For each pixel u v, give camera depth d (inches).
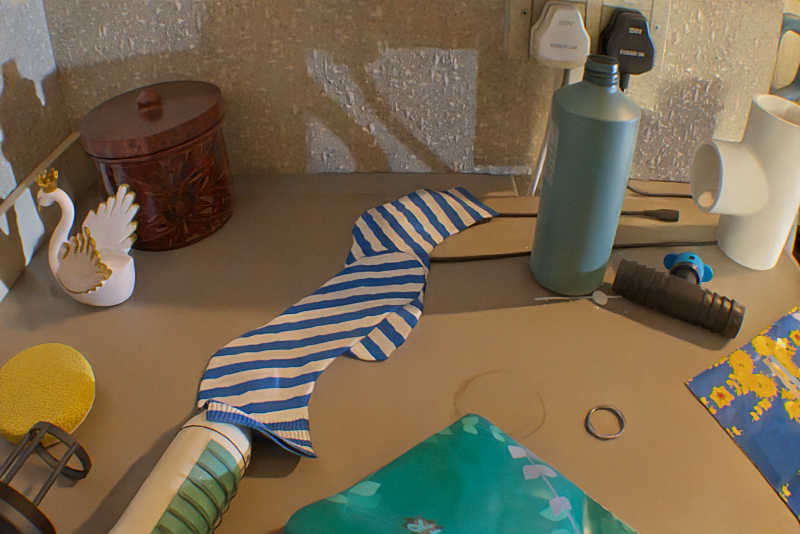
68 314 15.47
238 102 20.24
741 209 14.74
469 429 11.37
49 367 12.42
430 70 19.00
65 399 11.62
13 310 15.62
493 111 19.73
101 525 9.93
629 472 10.57
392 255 16.72
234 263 17.26
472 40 18.19
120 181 16.28
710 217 18.32
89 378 12.39
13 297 16.16
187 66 19.42
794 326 13.27
